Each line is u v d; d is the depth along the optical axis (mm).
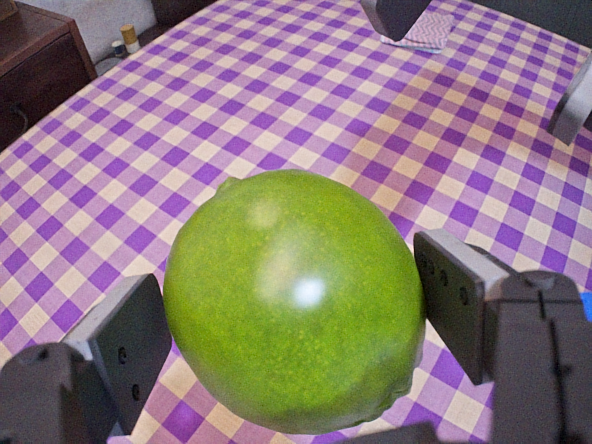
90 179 521
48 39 637
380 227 90
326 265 78
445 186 492
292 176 94
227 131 561
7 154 562
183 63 668
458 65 643
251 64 655
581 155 520
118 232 469
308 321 75
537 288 57
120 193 504
